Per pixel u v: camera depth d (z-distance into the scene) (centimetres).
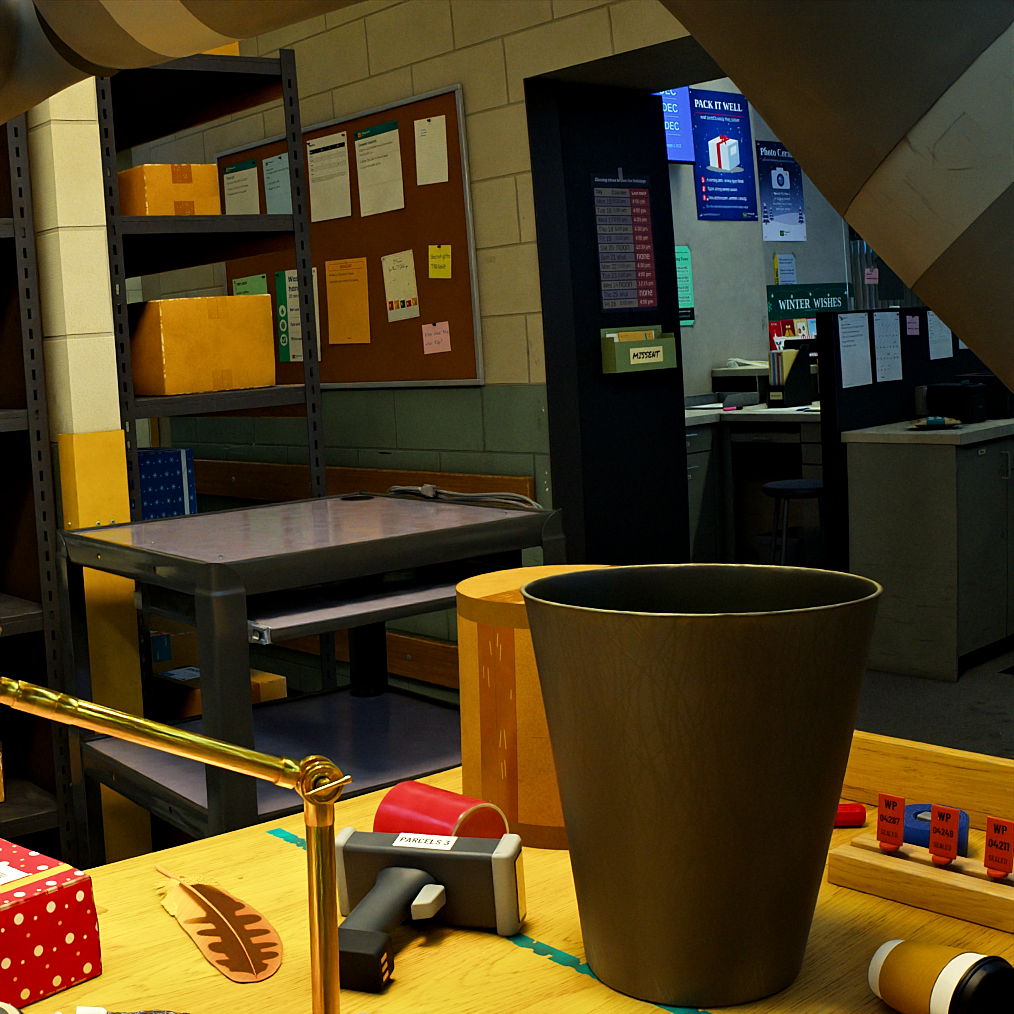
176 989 103.6
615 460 389.6
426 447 424.0
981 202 36.1
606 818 93.6
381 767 216.1
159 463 321.7
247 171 494.6
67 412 256.3
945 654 443.4
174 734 63.1
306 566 198.1
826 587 96.6
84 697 246.9
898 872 101.4
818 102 39.3
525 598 100.5
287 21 57.6
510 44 374.5
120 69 69.4
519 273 381.5
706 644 87.1
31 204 256.6
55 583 259.6
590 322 384.0
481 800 118.3
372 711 249.9
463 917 108.5
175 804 208.4
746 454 682.0
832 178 41.1
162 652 320.5
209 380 285.7
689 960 89.9
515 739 126.3
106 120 263.3
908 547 455.4
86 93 255.1
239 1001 100.6
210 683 194.2
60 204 253.0
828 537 483.5
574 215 380.9
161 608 218.8
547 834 124.8
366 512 239.7
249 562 194.3
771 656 85.6
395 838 112.4
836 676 86.0
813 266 764.6
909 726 400.7
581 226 382.2
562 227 377.2
